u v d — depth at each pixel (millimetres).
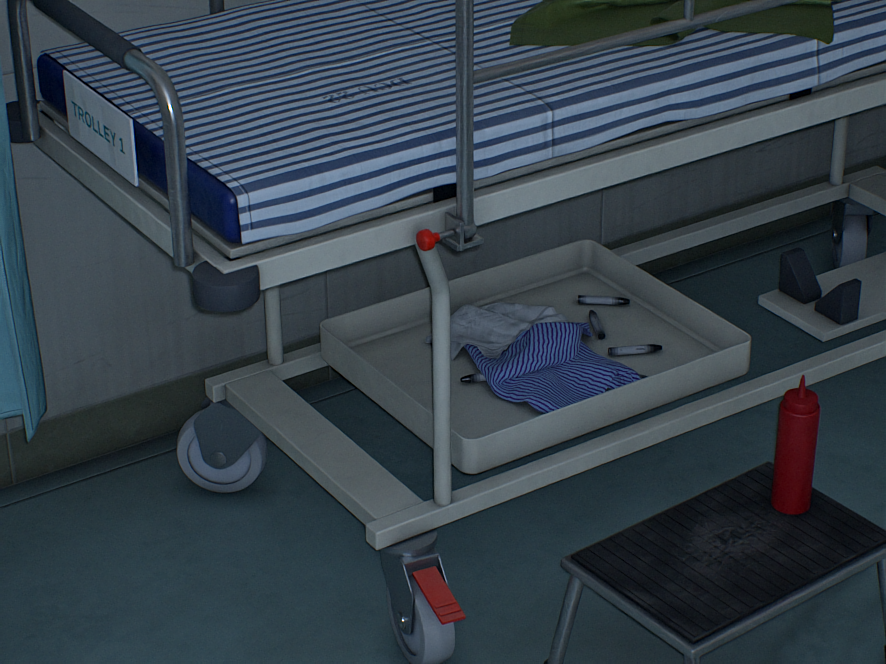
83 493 3252
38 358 2732
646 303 3321
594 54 2740
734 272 3920
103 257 3196
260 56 2748
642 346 3177
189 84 2658
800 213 4087
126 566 3074
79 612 2973
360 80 2667
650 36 2563
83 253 3172
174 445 3378
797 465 2750
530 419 2899
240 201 2367
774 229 4062
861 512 3189
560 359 3124
